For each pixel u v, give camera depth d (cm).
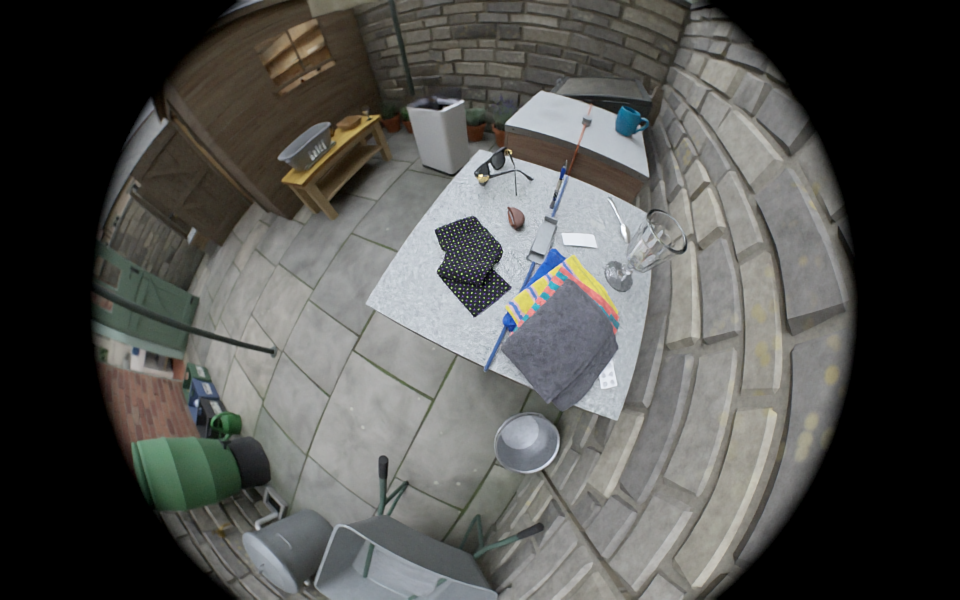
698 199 45.5
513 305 33.2
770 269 17.0
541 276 36.2
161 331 87.0
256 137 89.7
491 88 142.5
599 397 30.8
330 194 145.4
